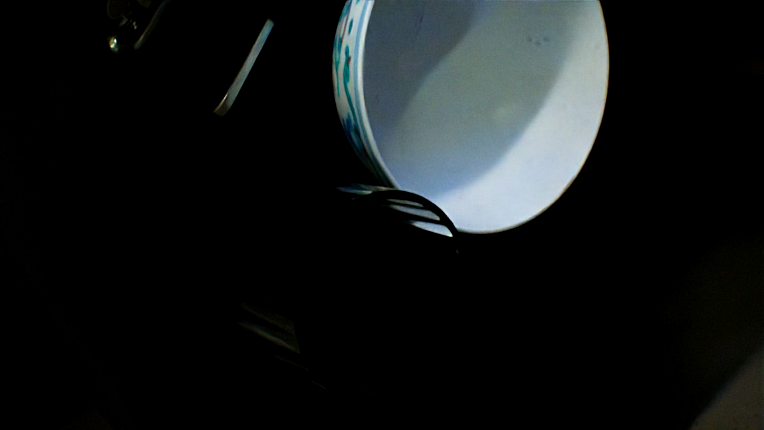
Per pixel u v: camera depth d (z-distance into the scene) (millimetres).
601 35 447
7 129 377
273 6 432
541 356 845
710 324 790
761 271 816
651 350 794
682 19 566
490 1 463
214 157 422
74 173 391
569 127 456
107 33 395
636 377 776
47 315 394
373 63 446
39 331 471
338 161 454
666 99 563
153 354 413
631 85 547
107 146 398
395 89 454
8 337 464
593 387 787
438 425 826
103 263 400
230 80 394
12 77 376
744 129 1002
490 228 420
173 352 418
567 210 529
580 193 533
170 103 410
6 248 382
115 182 400
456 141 464
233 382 433
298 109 441
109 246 401
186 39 386
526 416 791
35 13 379
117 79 398
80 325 396
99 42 393
